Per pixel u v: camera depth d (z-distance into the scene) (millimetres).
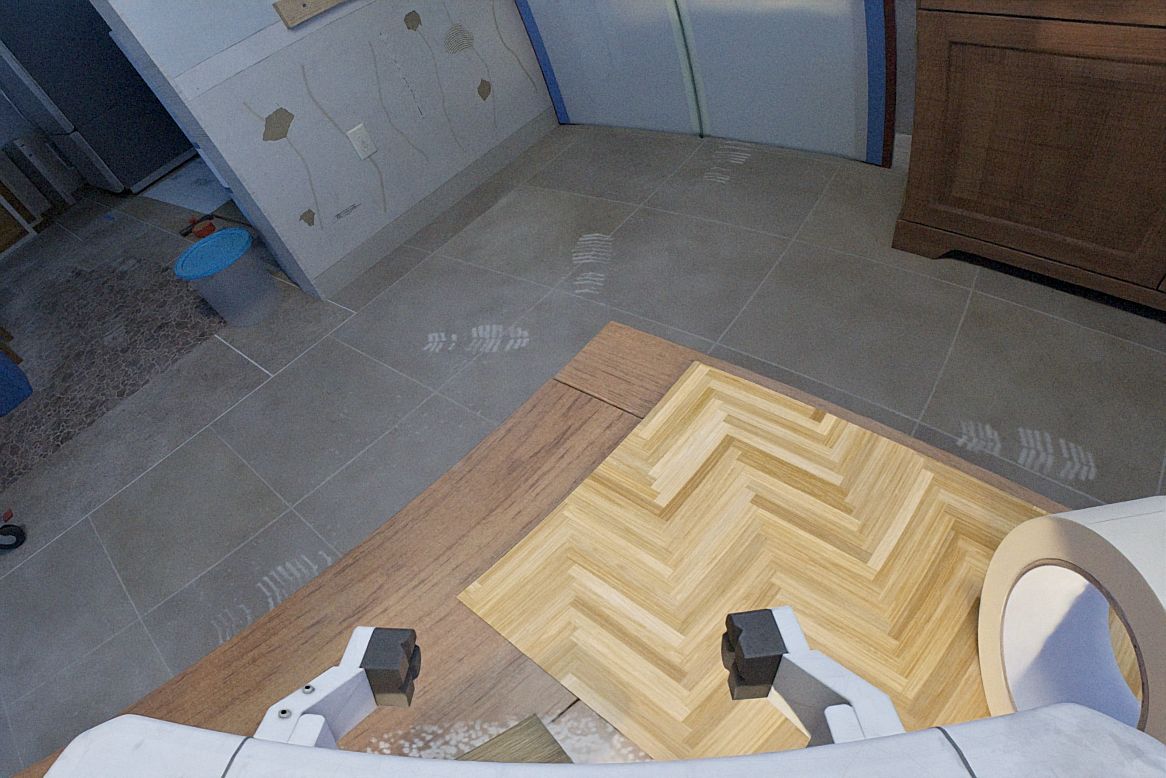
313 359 1700
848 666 155
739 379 284
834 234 1060
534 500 305
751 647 88
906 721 123
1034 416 545
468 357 1414
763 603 197
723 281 1164
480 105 1848
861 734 56
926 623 144
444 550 310
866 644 156
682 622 213
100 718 1091
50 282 3402
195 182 3530
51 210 4985
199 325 2157
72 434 2008
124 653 1207
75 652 1267
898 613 155
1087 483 426
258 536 1306
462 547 306
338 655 290
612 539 262
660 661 206
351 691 121
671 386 309
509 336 1396
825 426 235
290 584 1167
